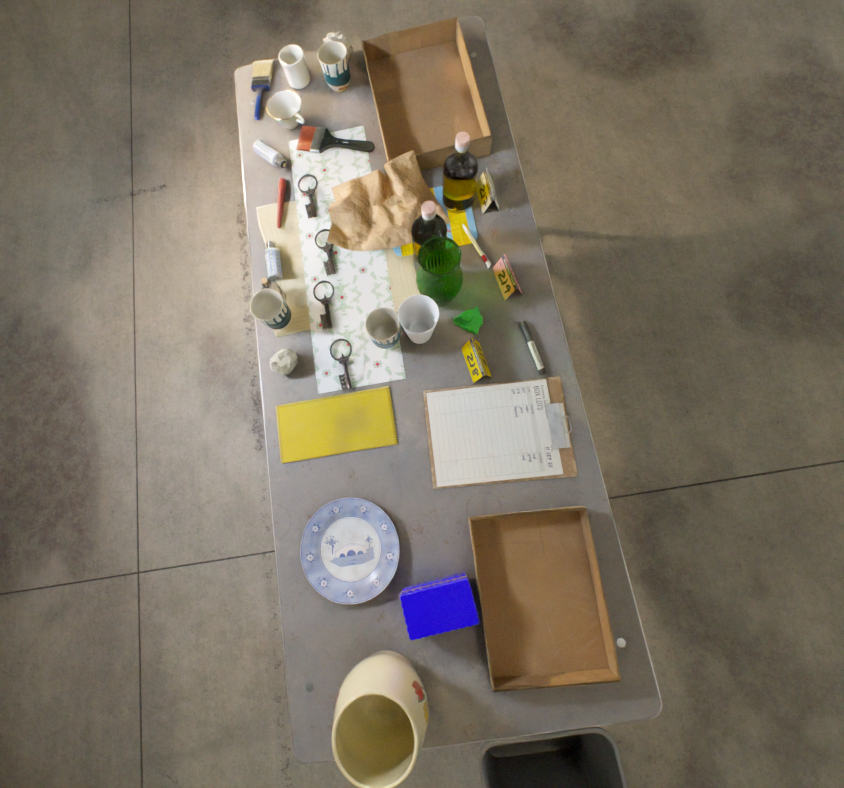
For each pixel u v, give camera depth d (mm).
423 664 895
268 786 1513
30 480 1842
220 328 1922
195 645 1637
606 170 1928
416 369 1037
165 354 1918
